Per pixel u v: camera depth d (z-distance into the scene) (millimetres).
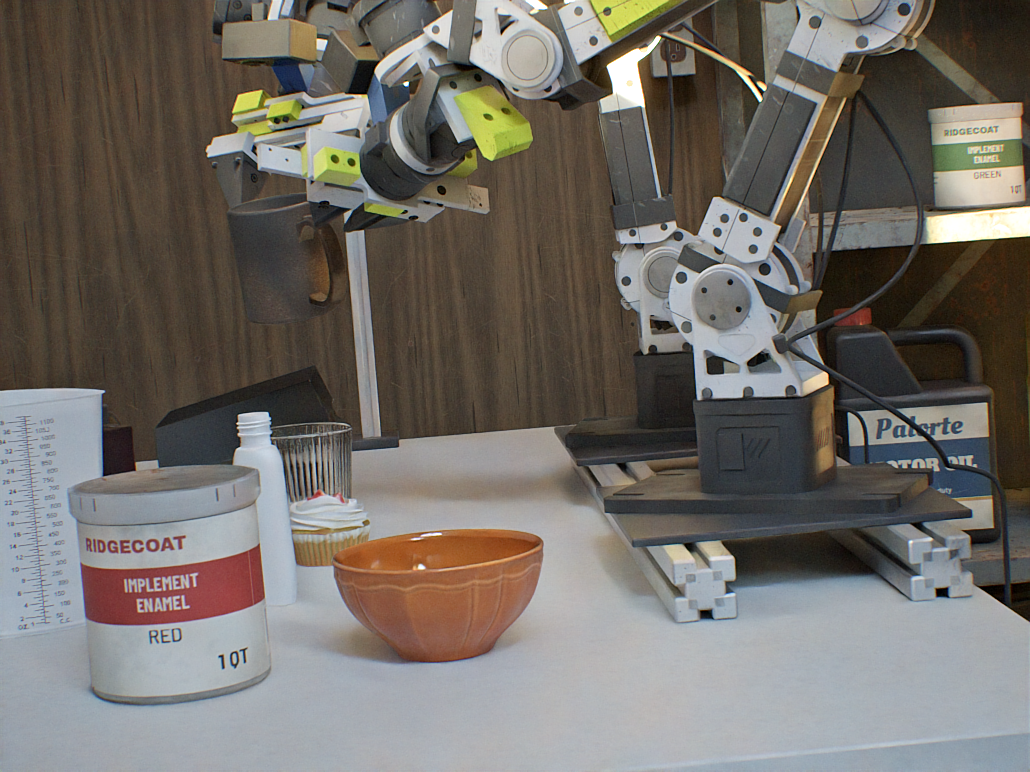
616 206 1747
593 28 1402
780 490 1379
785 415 1371
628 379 2736
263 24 1649
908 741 974
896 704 1039
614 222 1760
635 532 1331
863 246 2265
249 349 2717
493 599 1180
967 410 2375
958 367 2745
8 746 1091
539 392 2734
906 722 1005
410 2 1466
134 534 1144
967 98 2709
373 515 1766
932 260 2729
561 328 2727
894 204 2720
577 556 1506
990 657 1119
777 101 1353
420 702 1118
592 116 2700
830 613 1256
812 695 1069
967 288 2734
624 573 1429
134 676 1155
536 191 2707
